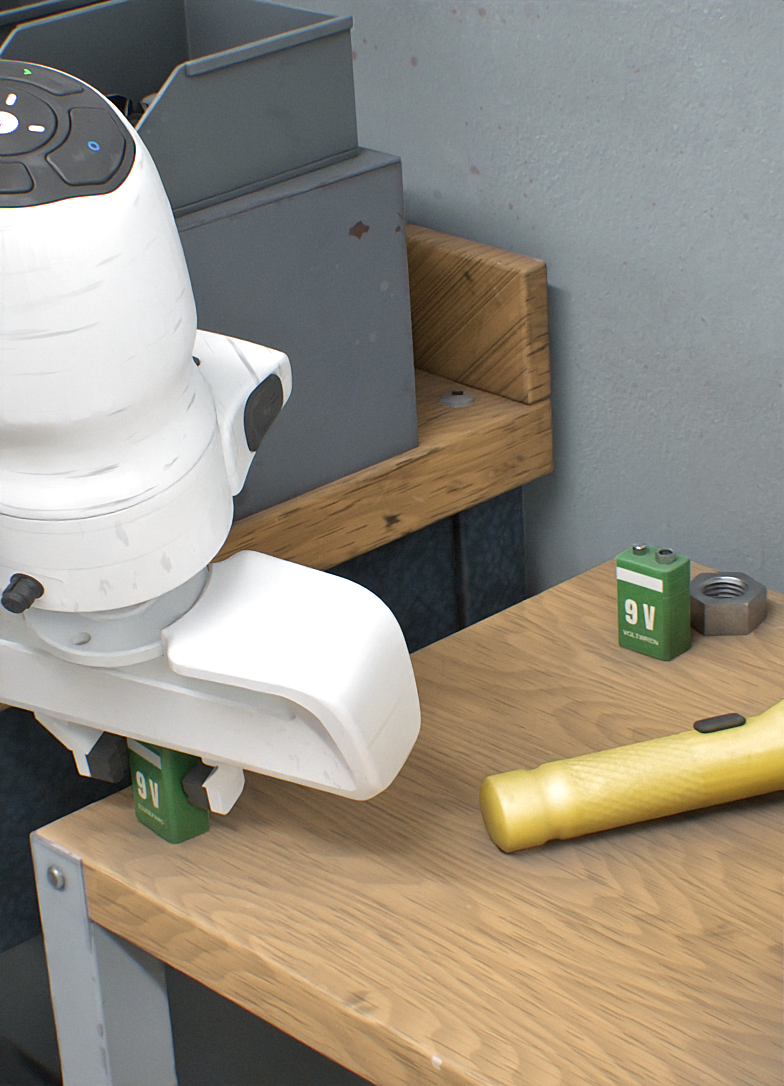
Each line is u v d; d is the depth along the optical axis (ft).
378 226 3.711
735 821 3.294
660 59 3.710
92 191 2.543
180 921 3.179
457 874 3.217
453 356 4.094
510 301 3.957
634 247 3.876
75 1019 3.451
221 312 3.565
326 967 3.056
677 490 3.997
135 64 3.796
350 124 3.679
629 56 3.749
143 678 3.081
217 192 3.542
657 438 3.987
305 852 3.278
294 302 3.648
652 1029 2.922
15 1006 6.178
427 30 4.019
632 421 4.012
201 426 2.820
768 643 3.706
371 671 2.975
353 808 3.365
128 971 3.408
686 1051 2.885
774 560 3.907
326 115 3.642
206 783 3.234
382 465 3.851
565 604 3.842
